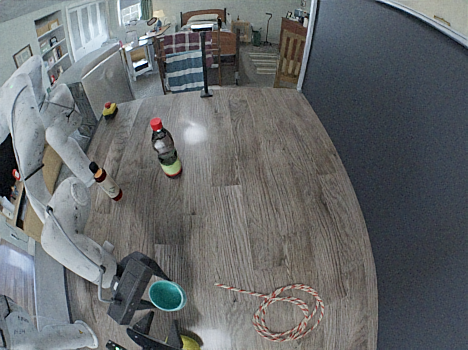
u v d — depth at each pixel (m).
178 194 0.573
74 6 1.000
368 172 0.499
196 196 0.572
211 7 2.926
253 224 0.520
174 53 1.563
